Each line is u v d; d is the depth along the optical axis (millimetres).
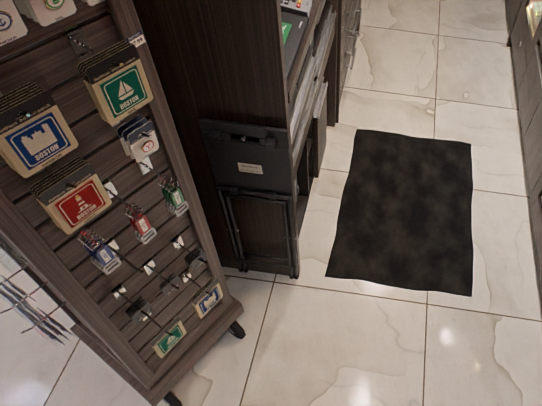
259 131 1292
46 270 922
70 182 793
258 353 1760
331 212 2173
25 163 706
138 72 787
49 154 730
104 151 910
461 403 1696
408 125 2561
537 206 2069
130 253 1112
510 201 2278
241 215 1664
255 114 1284
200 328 1552
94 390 1656
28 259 882
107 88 754
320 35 1831
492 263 2058
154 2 1063
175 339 1313
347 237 2090
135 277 1170
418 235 2119
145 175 1028
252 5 1036
